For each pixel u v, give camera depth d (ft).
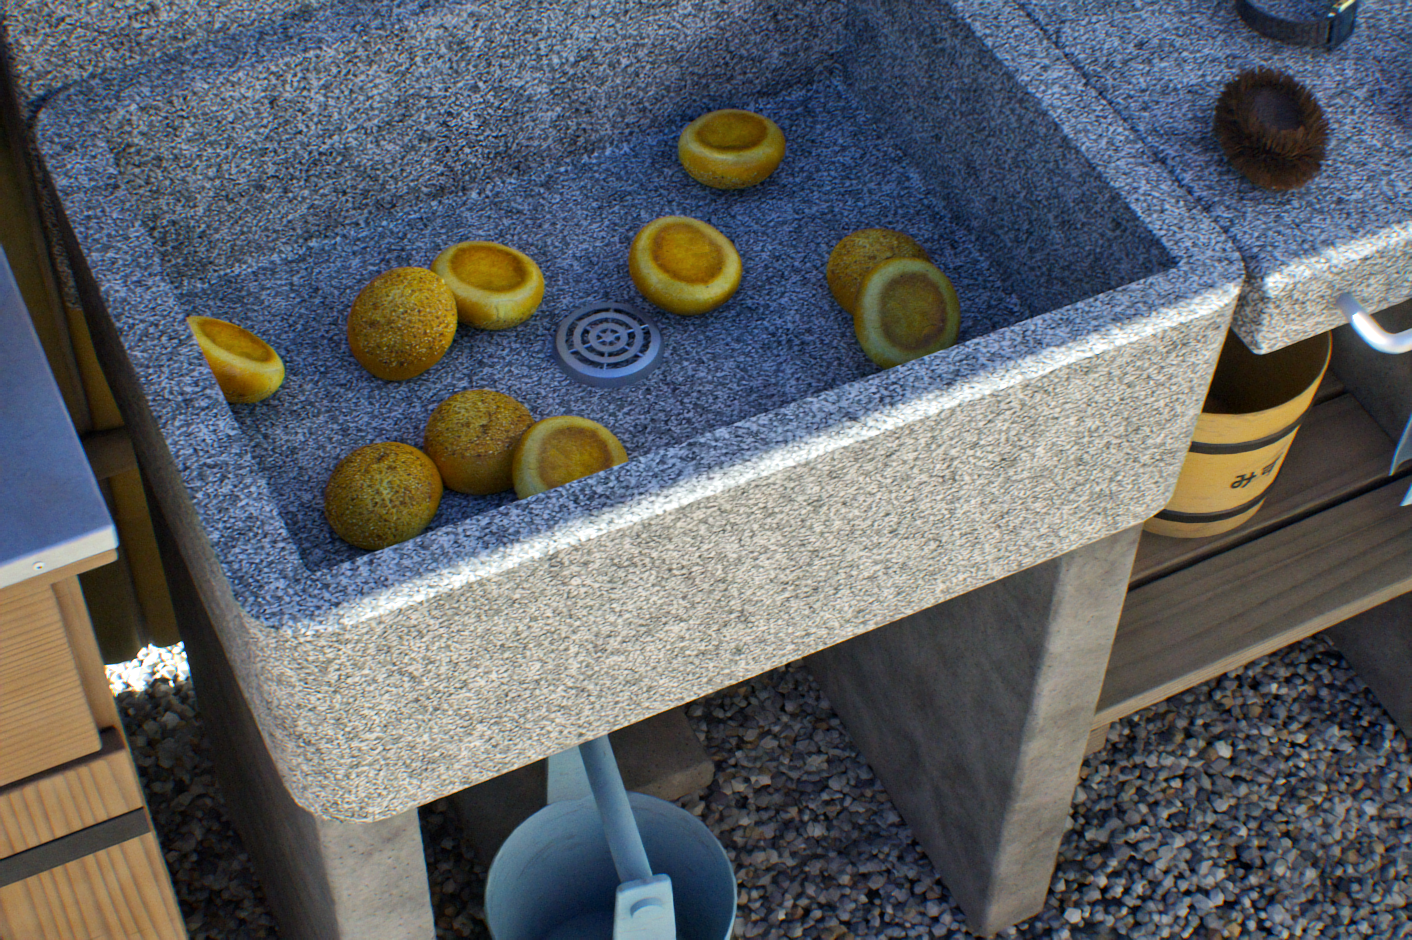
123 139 4.821
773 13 5.420
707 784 6.811
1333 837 6.753
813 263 5.252
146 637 6.927
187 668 7.063
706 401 4.977
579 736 4.528
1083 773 6.892
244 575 3.989
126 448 6.180
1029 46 4.946
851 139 5.525
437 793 4.445
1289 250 4.561
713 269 5.079
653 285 5.047
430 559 4.020
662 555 4.200
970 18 5.003
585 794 6.160
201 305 5.133
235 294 5.156
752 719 6.979
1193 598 6.147
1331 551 6.259
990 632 5.732
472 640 4.123
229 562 4.006
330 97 5.000
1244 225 4.604
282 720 4.182
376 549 4.676
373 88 5.038
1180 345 4.485
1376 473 6.443
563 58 5.226
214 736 6.253
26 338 4.069
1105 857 6.709
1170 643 6.051
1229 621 6.100
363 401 4.958
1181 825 6.836
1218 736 7.014
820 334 5.110
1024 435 4.463
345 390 4.977
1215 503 6.153
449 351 5.056
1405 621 6.775
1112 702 5.927
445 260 5.053
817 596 4.549
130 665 7.080
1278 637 6.078
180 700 7.033
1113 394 4.503
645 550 4.164
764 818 6.785
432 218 5.323
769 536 4.314
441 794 4.455
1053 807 6.095
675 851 6.264
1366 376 6.553
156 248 5.064
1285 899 6.622
